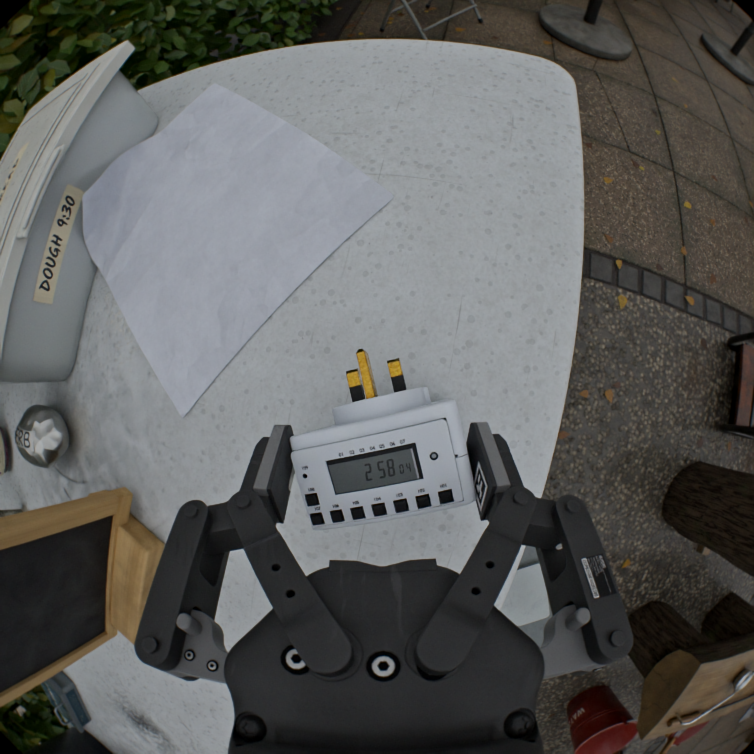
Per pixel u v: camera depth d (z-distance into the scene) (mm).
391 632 71
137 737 237
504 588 185
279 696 55
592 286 870
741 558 412
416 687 58
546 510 104
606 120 867
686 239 810
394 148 209
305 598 73
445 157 203
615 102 858
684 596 745
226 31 646
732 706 297
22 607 109
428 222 203
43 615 128
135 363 235
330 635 63
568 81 190
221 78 244
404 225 205
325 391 208
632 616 767
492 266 196
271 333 215
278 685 57
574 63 887
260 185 222
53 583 141
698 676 363
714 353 784
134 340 236
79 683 258
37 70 208
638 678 739
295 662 62
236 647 65
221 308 221
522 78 196
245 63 241
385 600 78
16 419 275
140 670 230
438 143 204
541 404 188
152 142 247
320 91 222
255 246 220
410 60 212
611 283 864
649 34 806
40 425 207
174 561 82
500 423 191
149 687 228
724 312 777
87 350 247
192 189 234
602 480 840
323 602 78
